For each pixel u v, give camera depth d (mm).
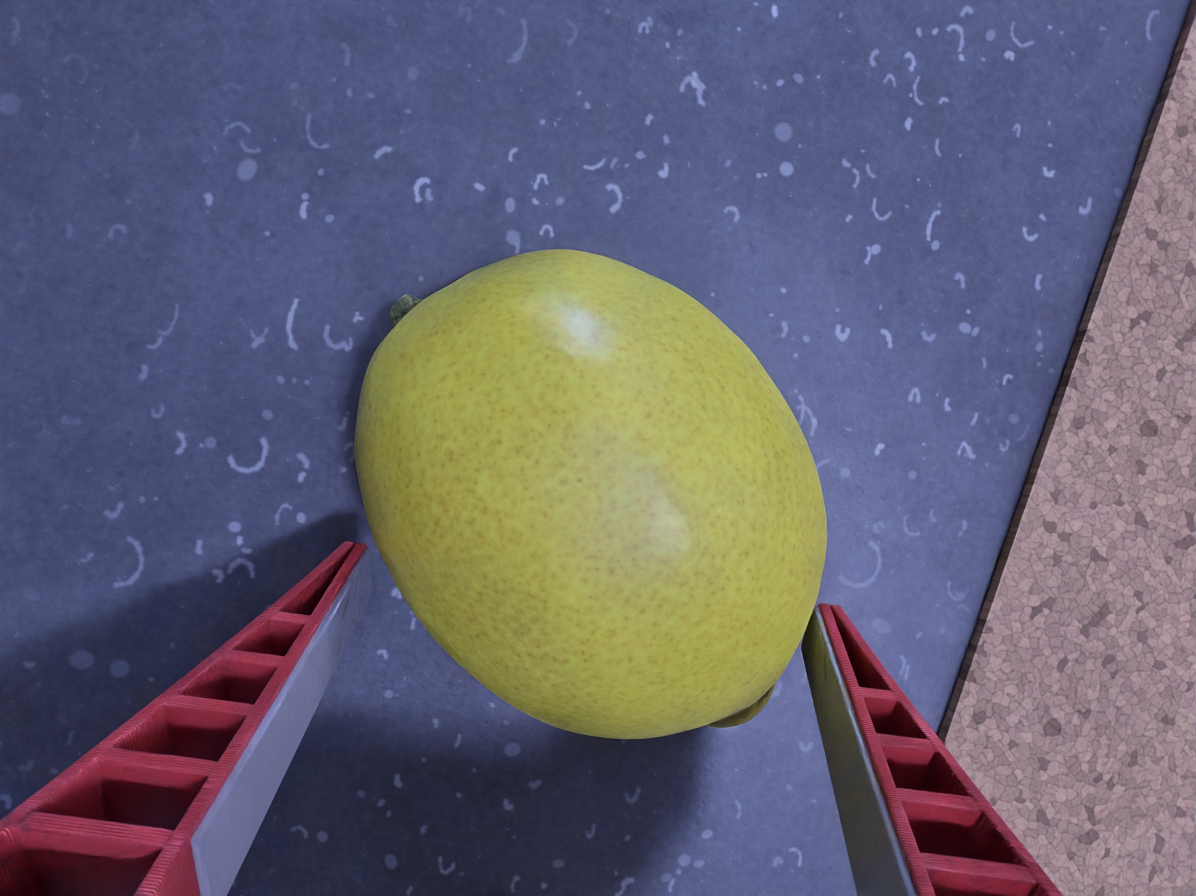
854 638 136
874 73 191
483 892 176
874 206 190
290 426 173
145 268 170
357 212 176
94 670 167
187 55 172
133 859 88
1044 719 190
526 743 178
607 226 182
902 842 98
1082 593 192
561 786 179
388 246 176
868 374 189
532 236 180
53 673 166
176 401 170
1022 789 189
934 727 190
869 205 190
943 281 192
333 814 173
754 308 186
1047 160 196
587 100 182
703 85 186
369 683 174
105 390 169
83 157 169
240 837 100
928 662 190
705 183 185
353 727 174
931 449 191
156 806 99
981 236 193
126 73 170
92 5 170
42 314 167
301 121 174
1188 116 197
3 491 166
